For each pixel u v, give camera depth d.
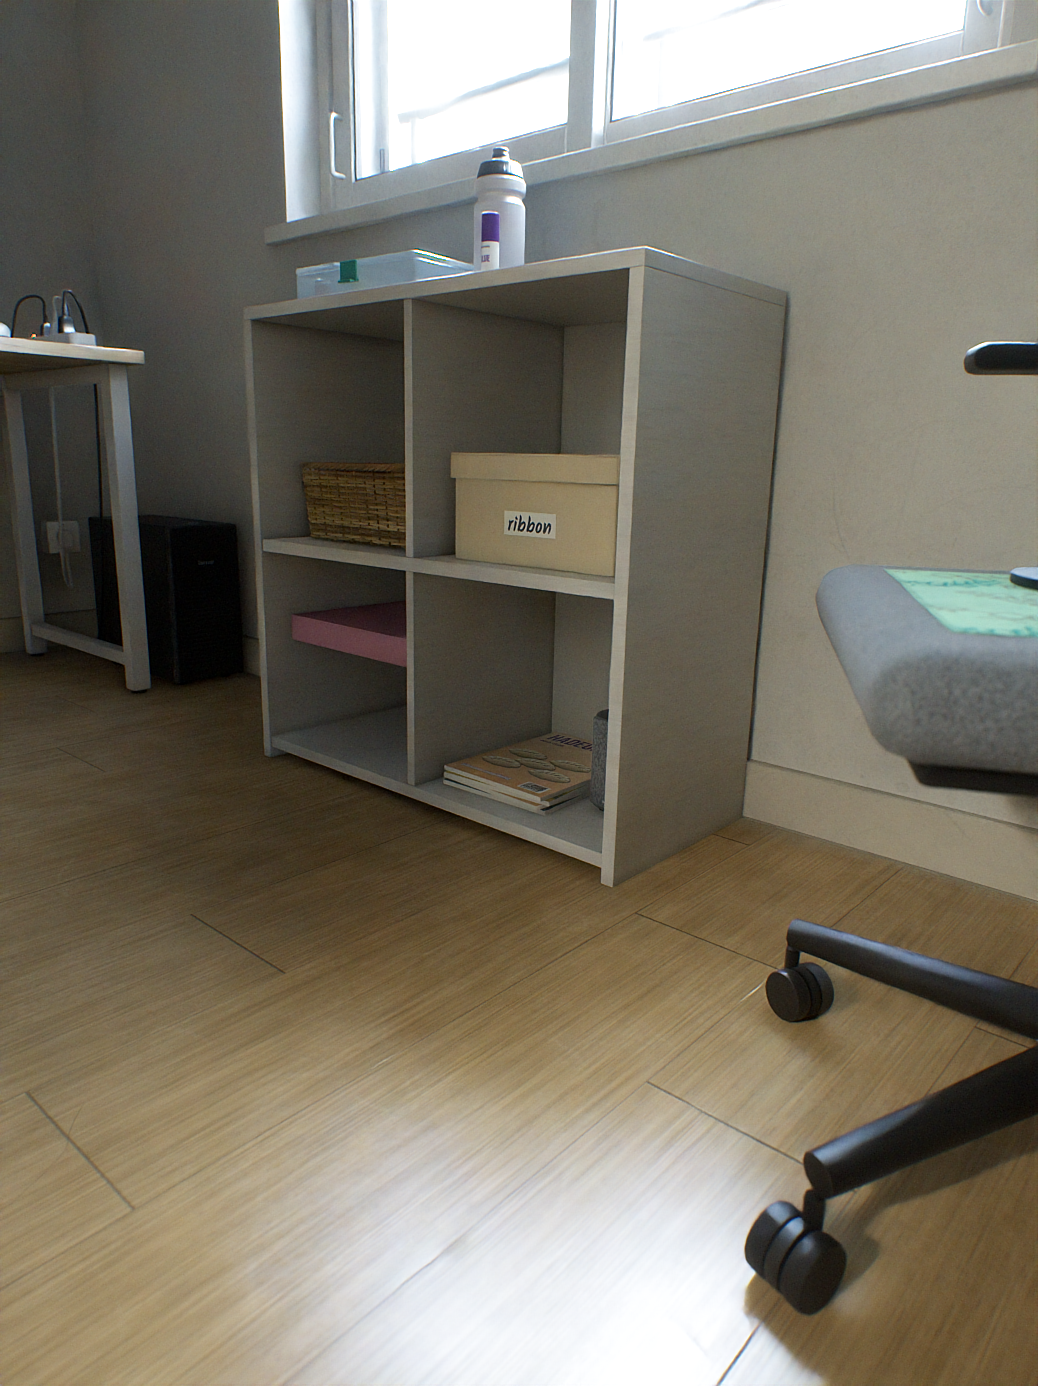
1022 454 1.124
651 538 1.127
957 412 1.164
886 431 1.224
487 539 1.310
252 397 1.539
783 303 1.264
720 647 1.303
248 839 1.329
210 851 1.286
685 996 0.963
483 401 1.405
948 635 0.510
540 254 1.540
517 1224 0.672
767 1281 0.614
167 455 2.422
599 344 1.473
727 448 1.222
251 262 2.052
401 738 1.683
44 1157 0.725
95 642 2.208
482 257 1.287
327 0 1.895
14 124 2.296
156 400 2.412
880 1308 0.611
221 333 2.172
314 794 1.510
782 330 1.275
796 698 1.372
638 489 1.089
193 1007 0.925
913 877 1.255
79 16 2.344
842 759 1.341
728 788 1.399
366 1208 0.683
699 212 1.344
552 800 1.336
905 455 1.213
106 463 2.610
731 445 1.228
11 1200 0.683
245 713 1.969
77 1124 0.761
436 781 1.465
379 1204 0.687
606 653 1.567
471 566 1.278
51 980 0.966
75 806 1.437
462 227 1.640
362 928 1.086
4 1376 0.553
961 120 1.107
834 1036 0.901
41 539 2.516
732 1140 0.760
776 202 1.268
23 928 1.069
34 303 2.401
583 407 1.513
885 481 1.236
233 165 2.036
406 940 1.062
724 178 1.311
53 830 1.345
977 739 0.464
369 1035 0.886
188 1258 0.637
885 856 1.312
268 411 1.560
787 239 1.267
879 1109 0.800
